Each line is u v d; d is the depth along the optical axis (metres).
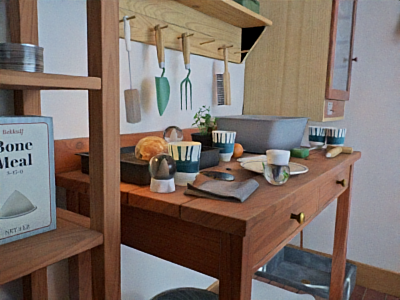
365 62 1.896
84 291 0.956
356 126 1.955
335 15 1.524
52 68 0.908
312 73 1.601
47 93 0.903
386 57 1.837
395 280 1.901
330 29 1.538
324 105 1.594
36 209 0.646
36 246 0.599
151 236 0.771
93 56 0.633
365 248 1.991
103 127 0.639
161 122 1.294
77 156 0.953
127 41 1.031
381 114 1.877
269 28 1.699
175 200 0.690
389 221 1.906
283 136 1.338
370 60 1.881
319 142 1.507
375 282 1.961
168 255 0.747
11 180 0.604
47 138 0.648
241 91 1.799
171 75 1.315
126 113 1.056
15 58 0.584
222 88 1.534
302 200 0.933
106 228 0.669
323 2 1.543
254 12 1.469
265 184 0.844
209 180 0.846
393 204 1.886
